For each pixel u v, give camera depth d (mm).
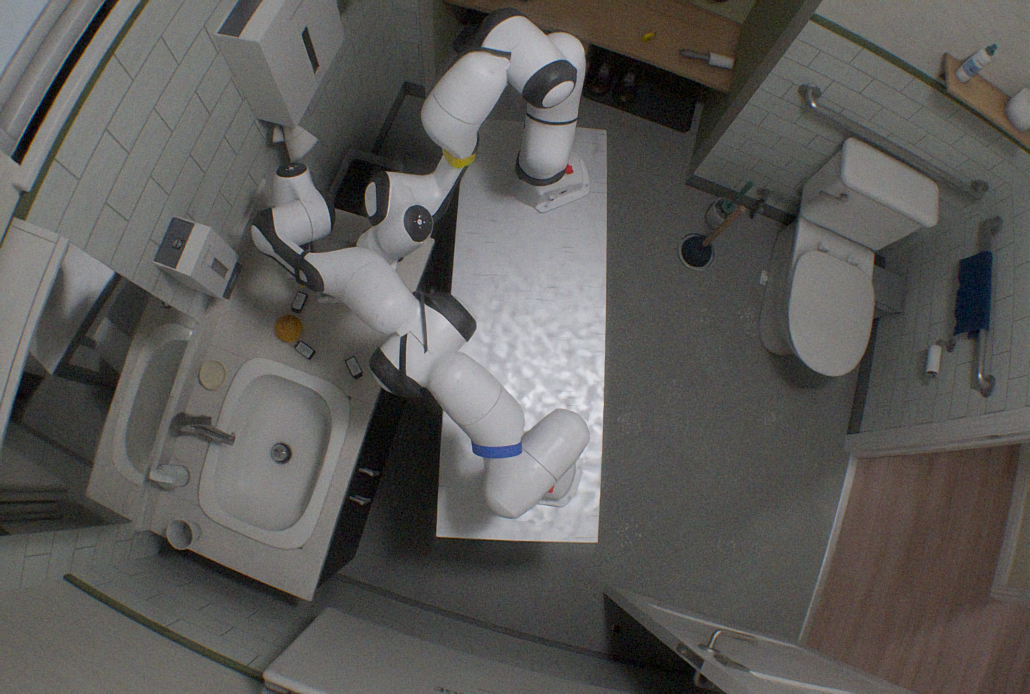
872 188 1880
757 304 2626
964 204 1988
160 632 1076
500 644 2026
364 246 1285
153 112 1010
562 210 1733
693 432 2499
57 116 730
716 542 2420
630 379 2519
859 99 1756
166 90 1022
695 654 1369
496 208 1718
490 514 1565
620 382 2513
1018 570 2322
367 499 1771
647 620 1775
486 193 1725
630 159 2705
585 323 1677
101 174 923
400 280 1152
